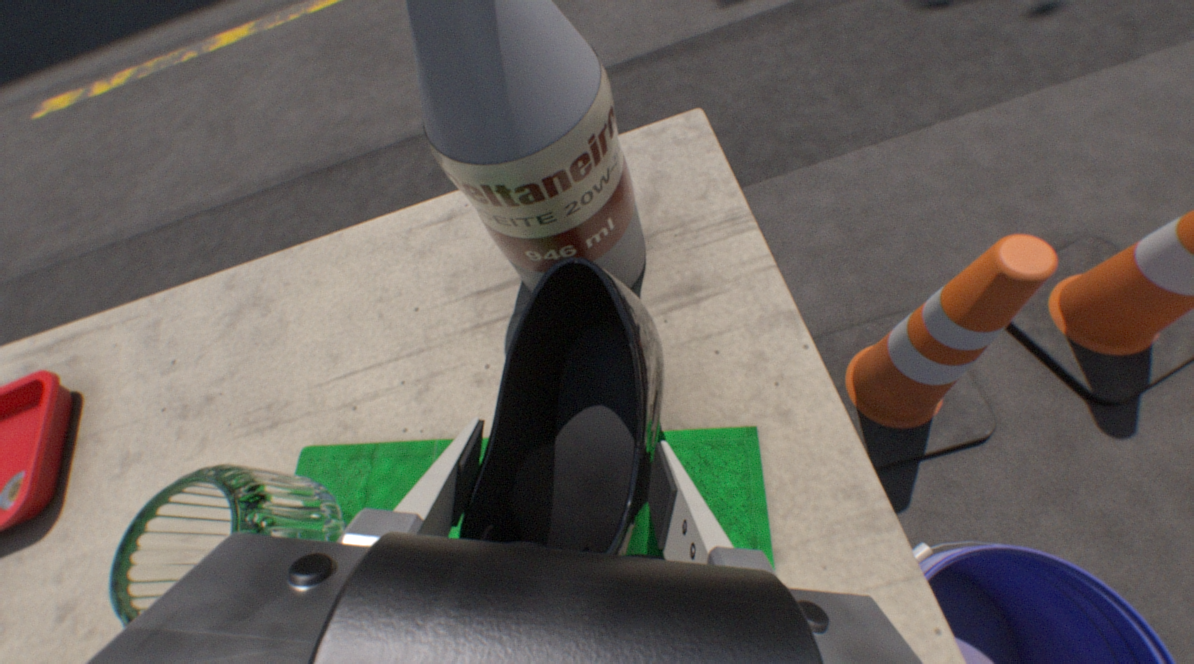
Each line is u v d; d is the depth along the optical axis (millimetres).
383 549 65
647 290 289
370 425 289
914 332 687
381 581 59
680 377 262
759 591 69
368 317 323
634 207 253
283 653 64
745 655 60
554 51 166
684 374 263
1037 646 688
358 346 315
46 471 309
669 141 334
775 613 66
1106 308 803
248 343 335
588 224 220
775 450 237
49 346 375
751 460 233
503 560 67
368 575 60
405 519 101
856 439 232
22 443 335
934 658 193
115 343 362
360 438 287
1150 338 840
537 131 173
